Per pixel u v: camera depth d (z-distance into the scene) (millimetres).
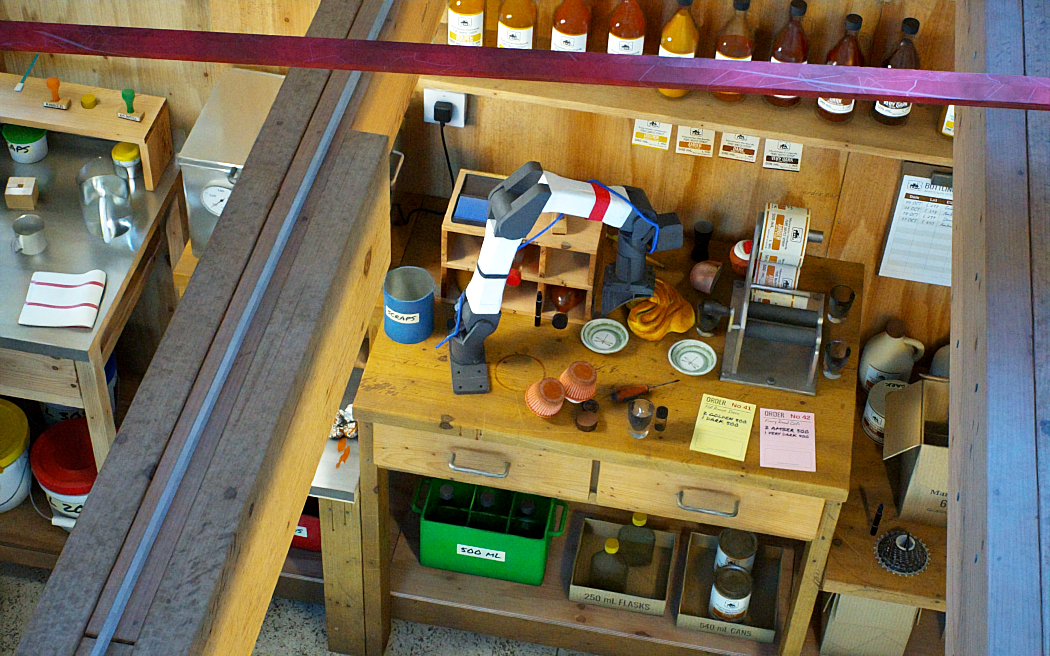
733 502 3359
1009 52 1640
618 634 3914
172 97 3855
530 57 488
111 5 3704
